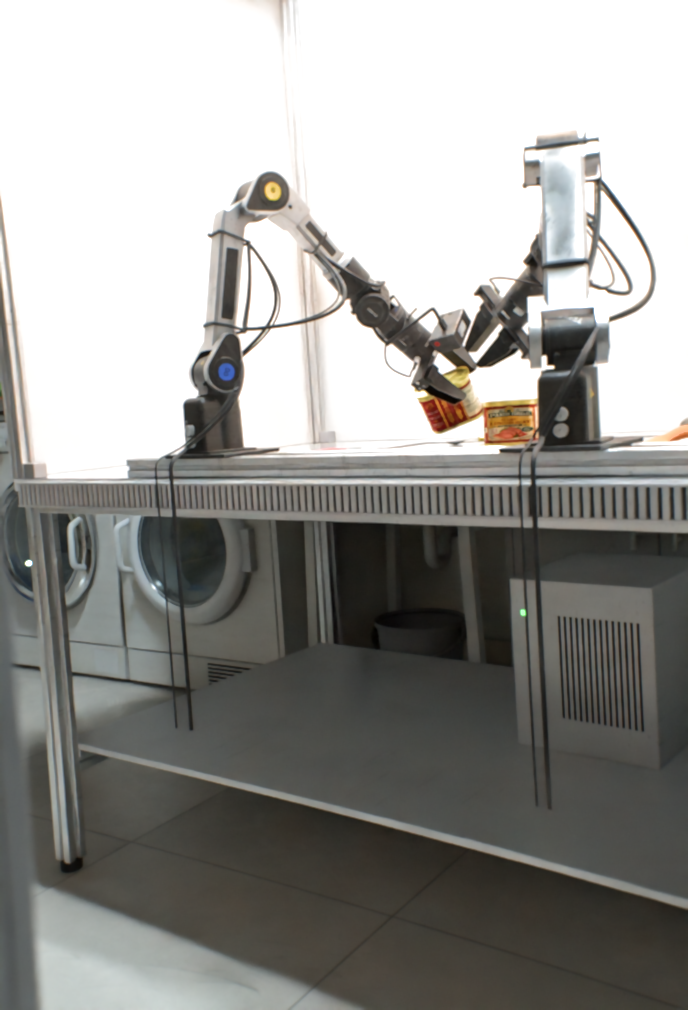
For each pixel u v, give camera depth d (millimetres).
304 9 2383
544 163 1271
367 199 2343
